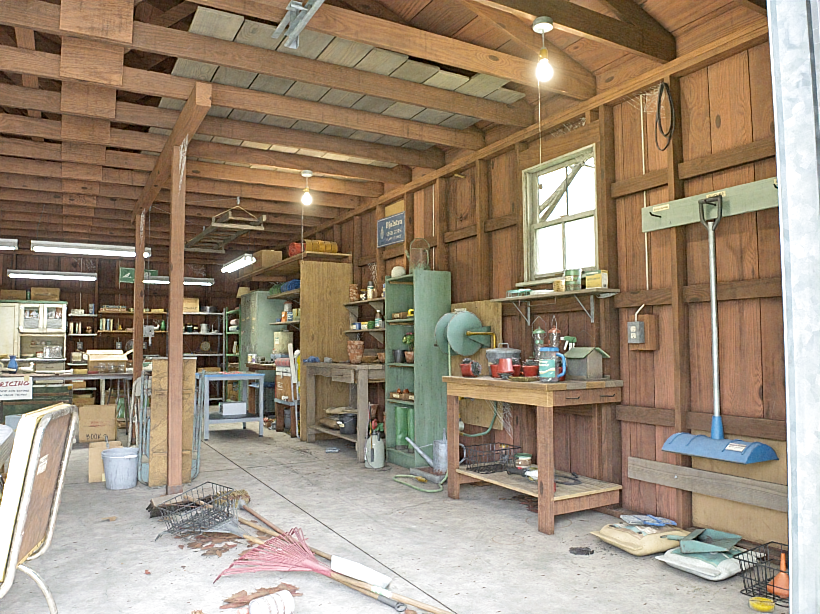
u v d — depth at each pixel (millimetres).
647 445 3600
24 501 1544
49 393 7983
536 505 3954
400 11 3940
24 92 3972
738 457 2818
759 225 3031
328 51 3583
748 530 3032
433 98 4084
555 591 2573
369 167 5877
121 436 7070
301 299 6802
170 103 4322
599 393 3578
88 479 4763
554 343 4309
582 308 4020
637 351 3682
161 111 4395
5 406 7750
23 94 3969
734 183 3152
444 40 3410
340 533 3408
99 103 4185
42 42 4036
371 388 6841
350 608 2421
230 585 2653
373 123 4544
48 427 1683
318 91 4157
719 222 3224
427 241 5759
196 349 11058
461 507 3947
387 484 4620
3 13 2893
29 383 6164
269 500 4143
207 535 3360
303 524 3582
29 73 3470
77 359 9884
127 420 7195
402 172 6051
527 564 2900
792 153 829
